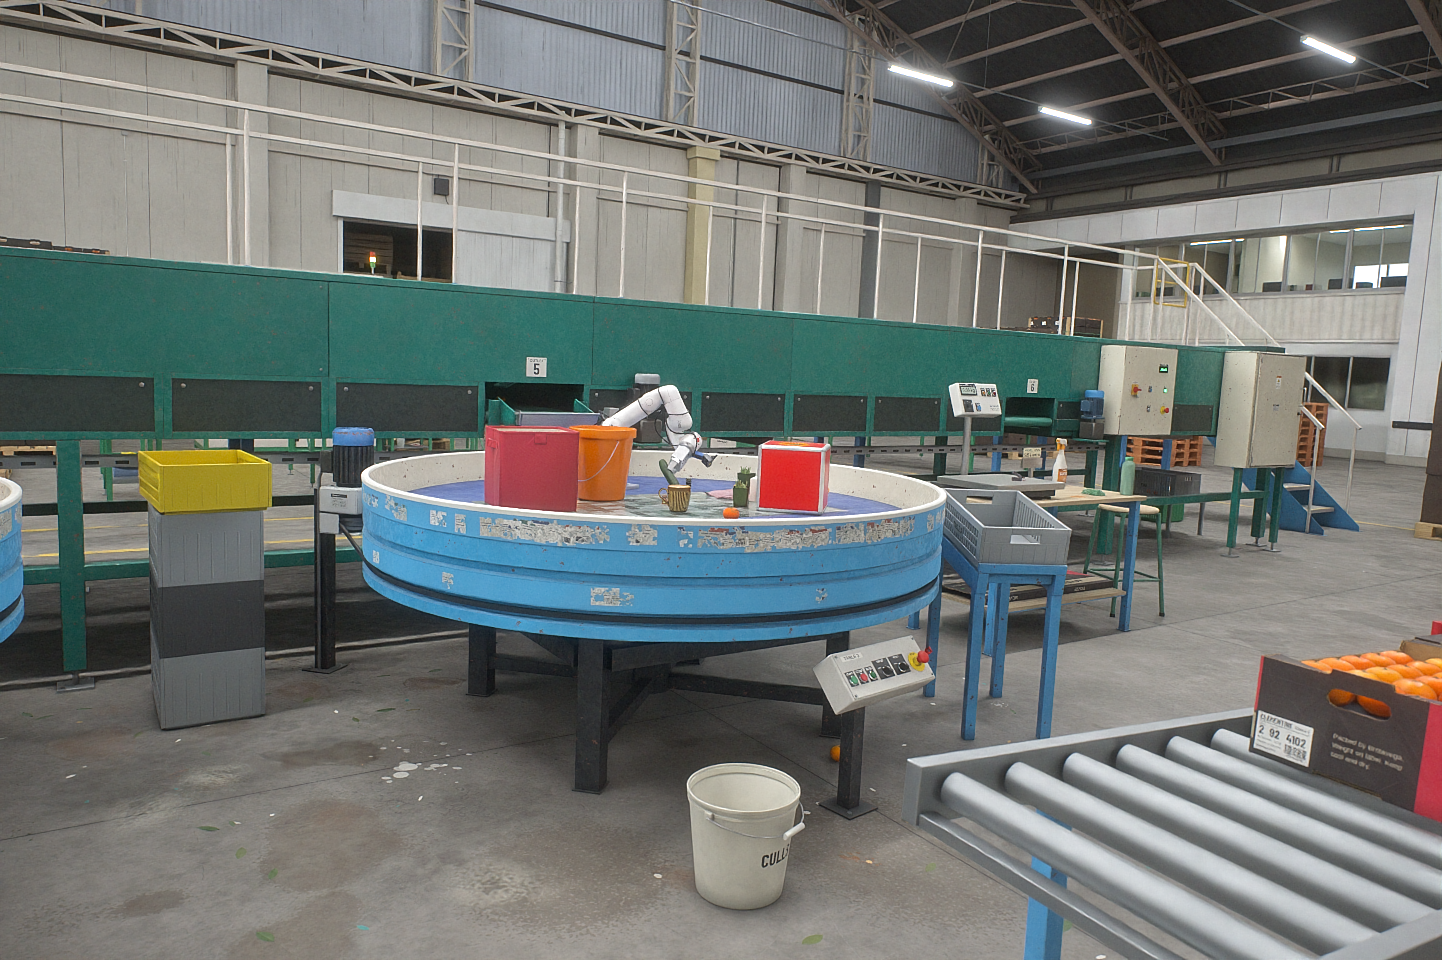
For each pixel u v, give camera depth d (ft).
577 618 8.732
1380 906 3.634
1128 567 17.274
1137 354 22.314
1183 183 75.081
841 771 9.796
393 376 13.926
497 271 62.263
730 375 17.074
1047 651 11.783
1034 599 16.351
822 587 9.107
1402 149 62.698
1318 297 67.937
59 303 11.690
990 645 15.440
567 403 16.080
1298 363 25.752
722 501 12.711
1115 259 87.015
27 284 11.499
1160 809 4.415
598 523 8.586
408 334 13.973
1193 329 75.626
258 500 11.289
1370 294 65.207
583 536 8.614
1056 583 11.643
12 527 8.116
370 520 10.216
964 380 20.274
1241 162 70.505
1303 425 57.858
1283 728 5.004
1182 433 24.805
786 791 8.387
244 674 11.423
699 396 16.775
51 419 11.789
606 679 9.931
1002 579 11.644
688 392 16.660
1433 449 30.340
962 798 4.350
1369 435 65.531
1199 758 5.134
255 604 11.401
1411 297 61.565
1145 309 78.909
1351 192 64.300
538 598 8.766
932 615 13.230
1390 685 4.587
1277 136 68.054
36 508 16.477
